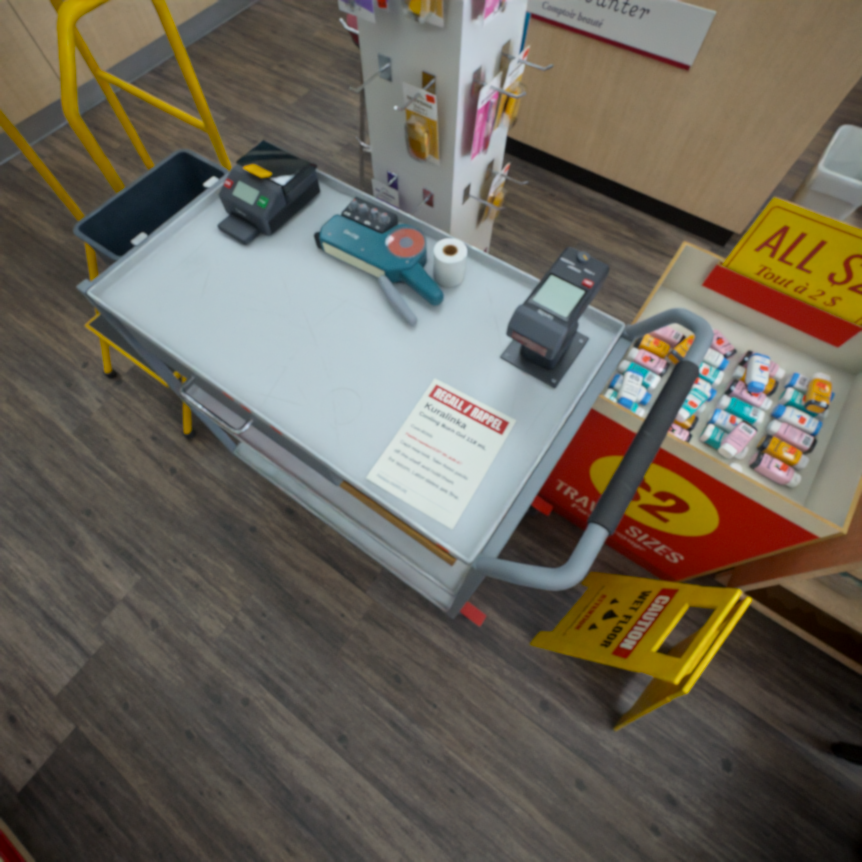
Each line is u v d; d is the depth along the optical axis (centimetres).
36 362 185.9
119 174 230.5
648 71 170.5
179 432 172.0
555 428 72.1
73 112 91.3
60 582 150.9
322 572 150.7
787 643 139.7
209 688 137.7
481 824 123.5
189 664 140.4
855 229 92.2
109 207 95.0
